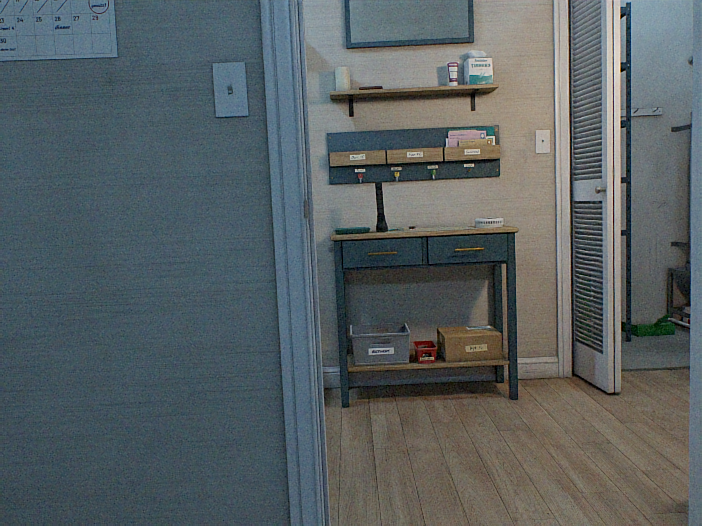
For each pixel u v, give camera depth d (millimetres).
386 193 3014
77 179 1305
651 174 4073
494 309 3035
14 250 1320
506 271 2765
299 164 1292
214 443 1363
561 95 2957
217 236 1317
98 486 1373
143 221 1314
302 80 1322
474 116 2978
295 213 1305
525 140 2990
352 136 2974
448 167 2990
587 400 2744
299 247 1313
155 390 1351
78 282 1327
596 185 2789
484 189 3013
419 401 2836
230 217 1313
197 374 1348
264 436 1362
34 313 1333
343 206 3020
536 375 3092
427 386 3055
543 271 3054
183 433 1361
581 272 3007
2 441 1362
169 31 1275
